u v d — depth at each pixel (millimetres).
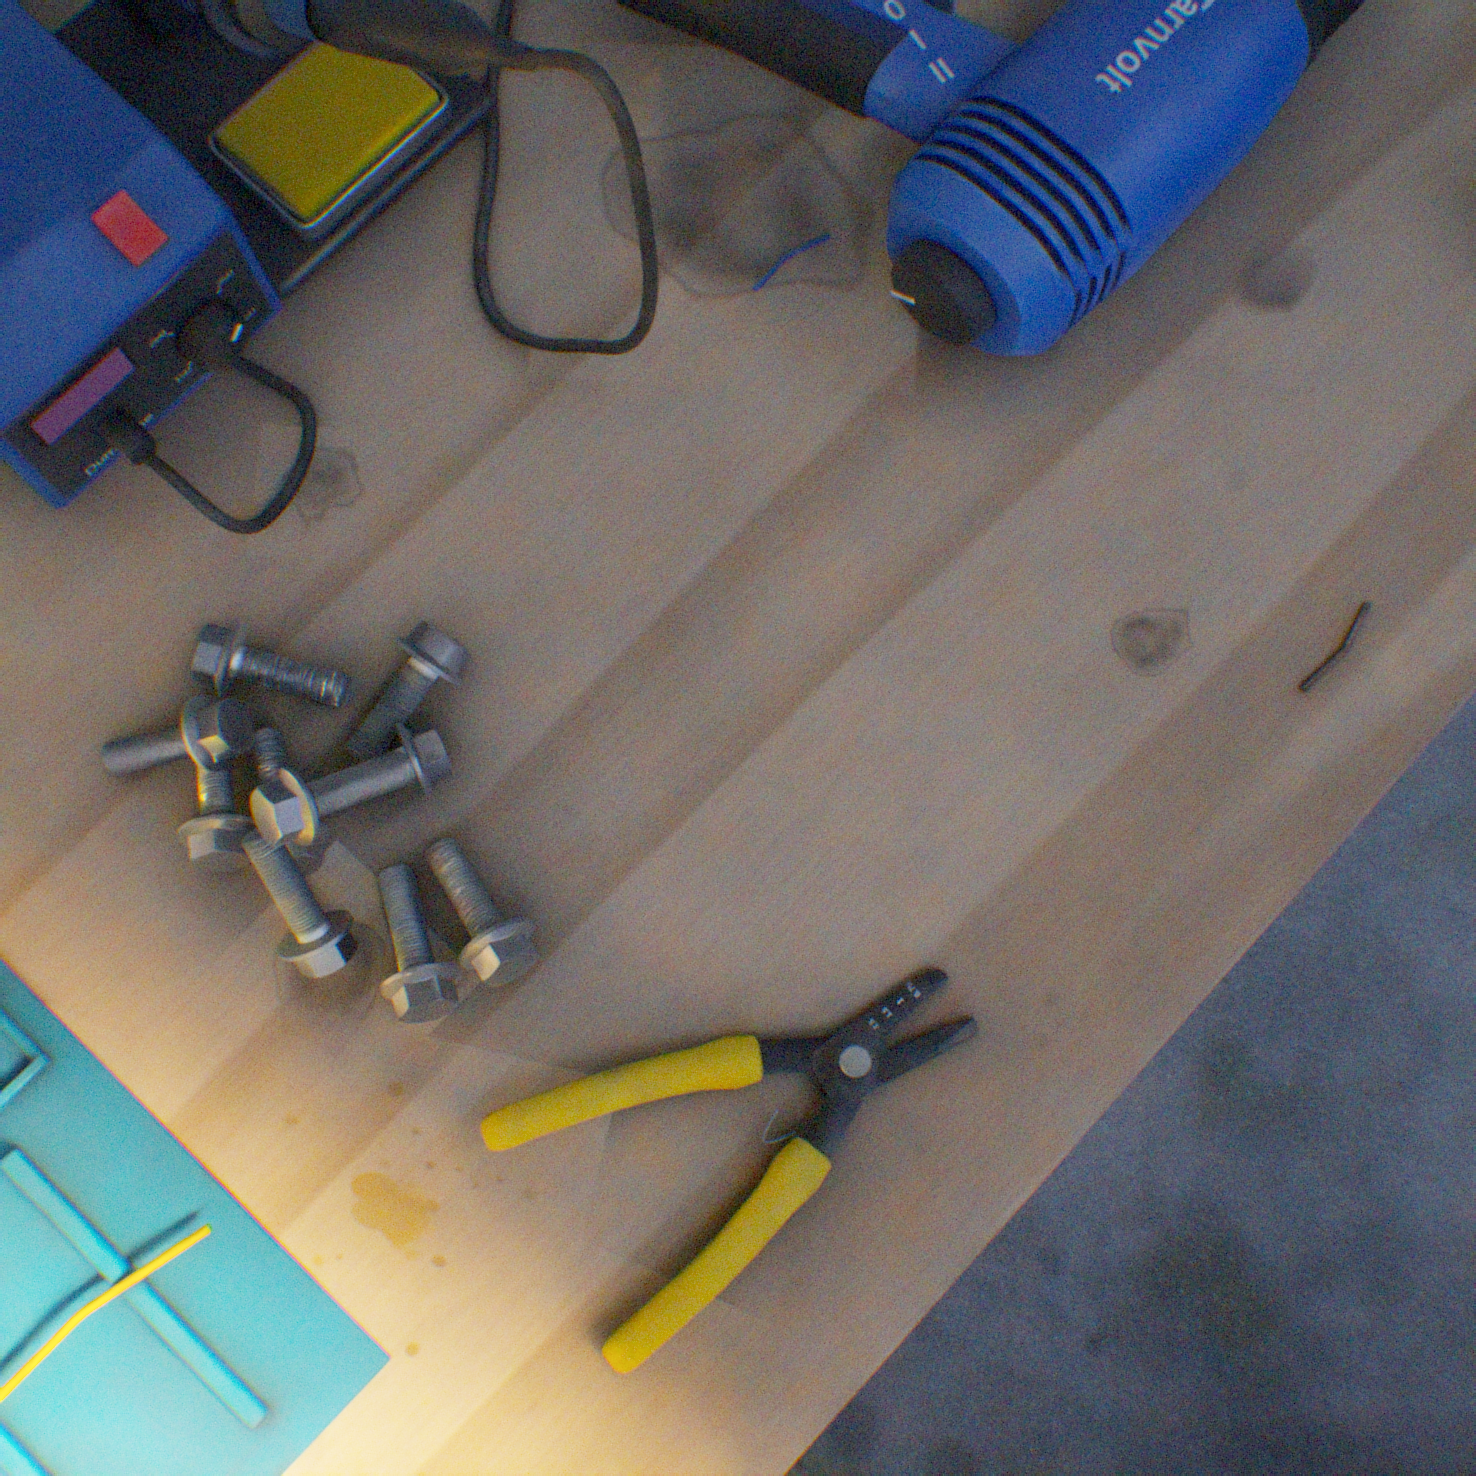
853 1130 610
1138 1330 1452
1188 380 674
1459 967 1520
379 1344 593
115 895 630
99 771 640
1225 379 674
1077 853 632
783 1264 600
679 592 655
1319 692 646
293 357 678
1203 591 655
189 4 628
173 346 636
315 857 614
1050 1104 612
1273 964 1521
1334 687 646
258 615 654
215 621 653
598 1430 588
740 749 642
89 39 692
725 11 652
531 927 614
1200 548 659
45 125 594
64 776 640
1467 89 703
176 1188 604
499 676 648
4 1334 593
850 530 661
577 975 623
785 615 653
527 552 659
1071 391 674
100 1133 608
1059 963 623
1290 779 638
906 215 626
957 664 649
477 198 693
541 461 668
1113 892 629
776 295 683
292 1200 605
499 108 702
